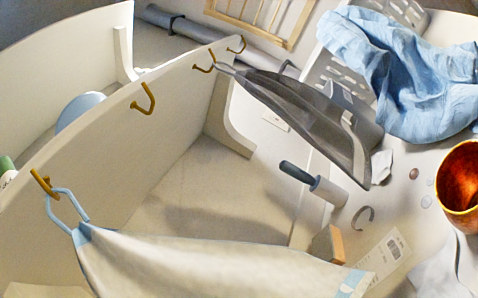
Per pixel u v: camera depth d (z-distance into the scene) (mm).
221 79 437
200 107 452
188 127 448
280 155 635
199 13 931
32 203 105
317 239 403
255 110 748
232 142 563
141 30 943
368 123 412
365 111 444
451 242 117
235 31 937
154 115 277
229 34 961
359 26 340
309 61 838
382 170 345
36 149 344
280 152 644
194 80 342
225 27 941
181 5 927
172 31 958
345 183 494
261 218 471
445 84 210
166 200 423
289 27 817
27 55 227
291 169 459
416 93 264
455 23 193
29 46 220
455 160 128
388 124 298
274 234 452
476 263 68
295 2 722
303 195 534
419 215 203
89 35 385
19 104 259
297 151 675
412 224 208
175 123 367
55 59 319
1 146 229
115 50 510
